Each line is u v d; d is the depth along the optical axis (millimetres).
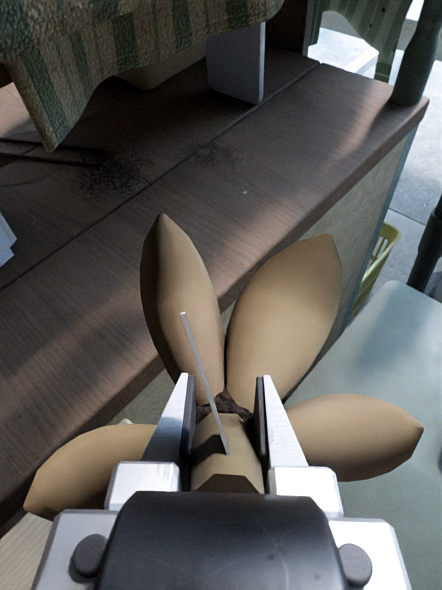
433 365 571
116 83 557
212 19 343
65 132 282
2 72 2067
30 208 424
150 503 62
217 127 486
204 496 65
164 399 378
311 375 598
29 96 246
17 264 381
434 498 478
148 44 325
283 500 64
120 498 90
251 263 366
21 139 494
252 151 456
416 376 564
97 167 455
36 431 290
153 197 423
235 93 513
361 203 514
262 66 470
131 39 315
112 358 319
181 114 506
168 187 430
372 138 457
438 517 468
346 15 659
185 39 341
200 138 476
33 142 484
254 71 476
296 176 428
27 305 353
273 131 475
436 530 462
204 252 376
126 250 383
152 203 417
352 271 677
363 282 1104
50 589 66
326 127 473
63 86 272
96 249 386
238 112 501
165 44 333
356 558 68
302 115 490
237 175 435
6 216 419
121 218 408
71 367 317
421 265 701
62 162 465
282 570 51
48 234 401
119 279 364
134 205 417
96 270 371
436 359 577
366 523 74
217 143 468
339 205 456
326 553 53
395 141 479
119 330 333
